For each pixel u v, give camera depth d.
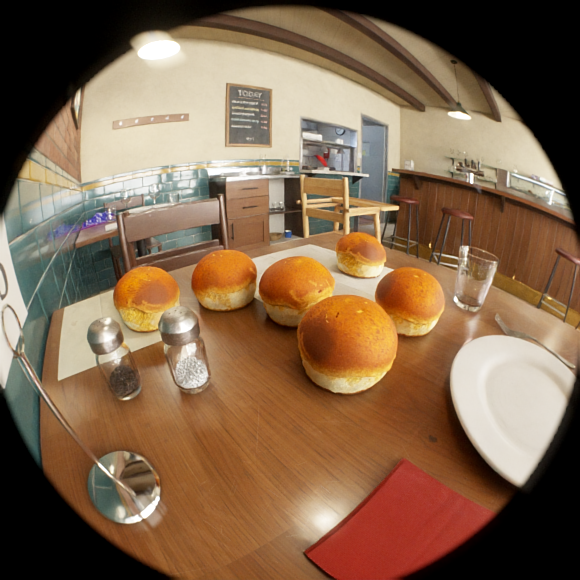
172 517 0.125
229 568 0.096
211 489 0.152
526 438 0.144
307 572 0.096
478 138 3.135
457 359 0.247
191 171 2.377
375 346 0.220
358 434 0.200
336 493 0.152
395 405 0.225
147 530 0.110
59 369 0.239
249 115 2.463
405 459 0.169
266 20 1.379
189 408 0.222
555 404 0.163
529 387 0.199
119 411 0.206
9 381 0.136
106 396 0.220
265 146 2.764
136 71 1.443
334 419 0.216
